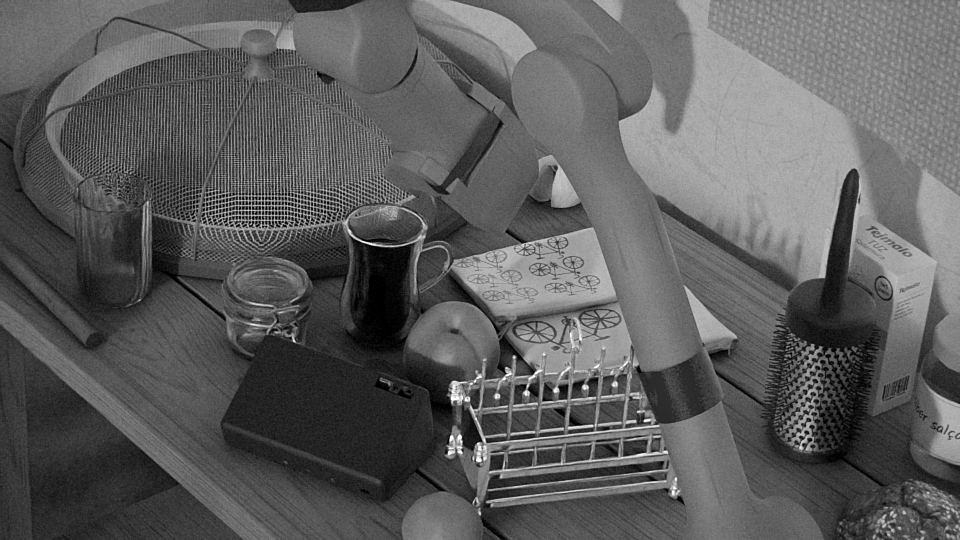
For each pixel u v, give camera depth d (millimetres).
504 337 2146
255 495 1944
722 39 2235
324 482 1963
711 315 2176
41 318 2127
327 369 1981
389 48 1792
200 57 2504
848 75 690
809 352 1975
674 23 2277
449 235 2278
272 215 2182
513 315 2143
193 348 2104
